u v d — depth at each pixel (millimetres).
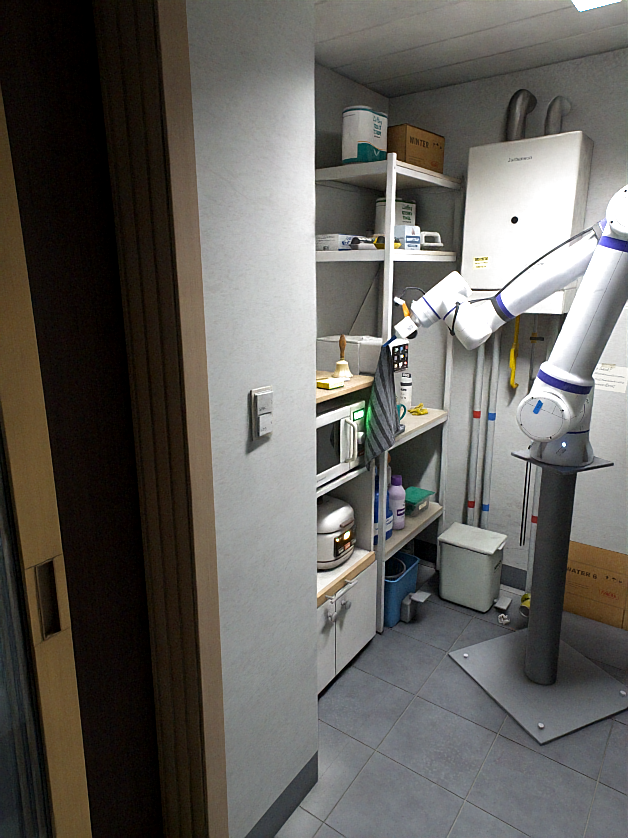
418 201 2725
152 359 1149
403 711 2059
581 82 2261
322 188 2387
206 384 1151
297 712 1634
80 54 1036
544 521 2040
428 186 2584
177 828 1434
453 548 2629
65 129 1030
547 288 1865
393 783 1779
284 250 1308
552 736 1941
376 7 1788
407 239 2331
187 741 1343
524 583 2805
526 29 1971
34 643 948
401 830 1637
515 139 2291
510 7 1807
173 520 1208
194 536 1183
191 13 1019
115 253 1142
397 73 2373
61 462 1108
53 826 1038
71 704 1024
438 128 2606
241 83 1134
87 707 1241
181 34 995
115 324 1163
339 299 2605
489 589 2596
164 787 1437
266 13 1165
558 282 1843
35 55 975
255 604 1403
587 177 2260
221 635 1314
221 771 1369
